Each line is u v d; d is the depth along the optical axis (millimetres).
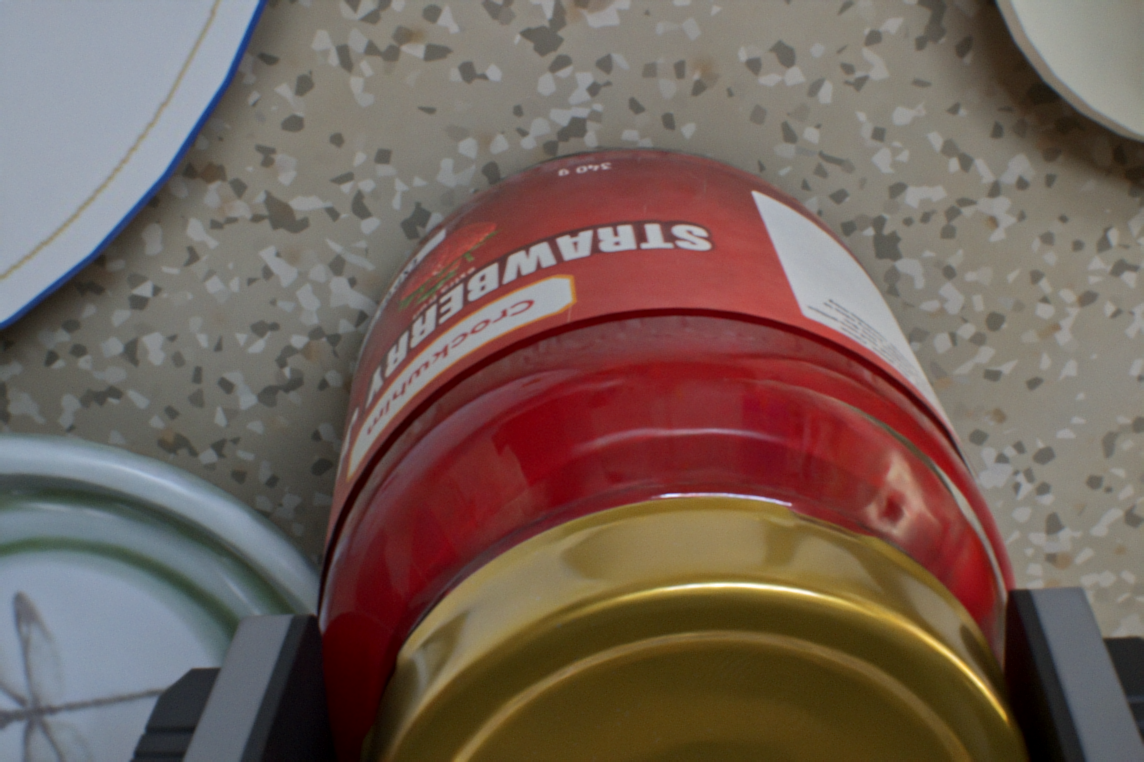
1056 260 253
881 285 253
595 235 207
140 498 237
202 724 165
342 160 244
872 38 240
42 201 229
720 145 245
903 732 157
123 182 228
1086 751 152
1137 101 228
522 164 245
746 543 155
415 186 246
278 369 255
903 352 207
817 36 240
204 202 246
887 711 156
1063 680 162
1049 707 158
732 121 244
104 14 221
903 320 255
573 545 159
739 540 156
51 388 255
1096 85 227
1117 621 275
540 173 233
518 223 219
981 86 243
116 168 228
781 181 247
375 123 242
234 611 258
